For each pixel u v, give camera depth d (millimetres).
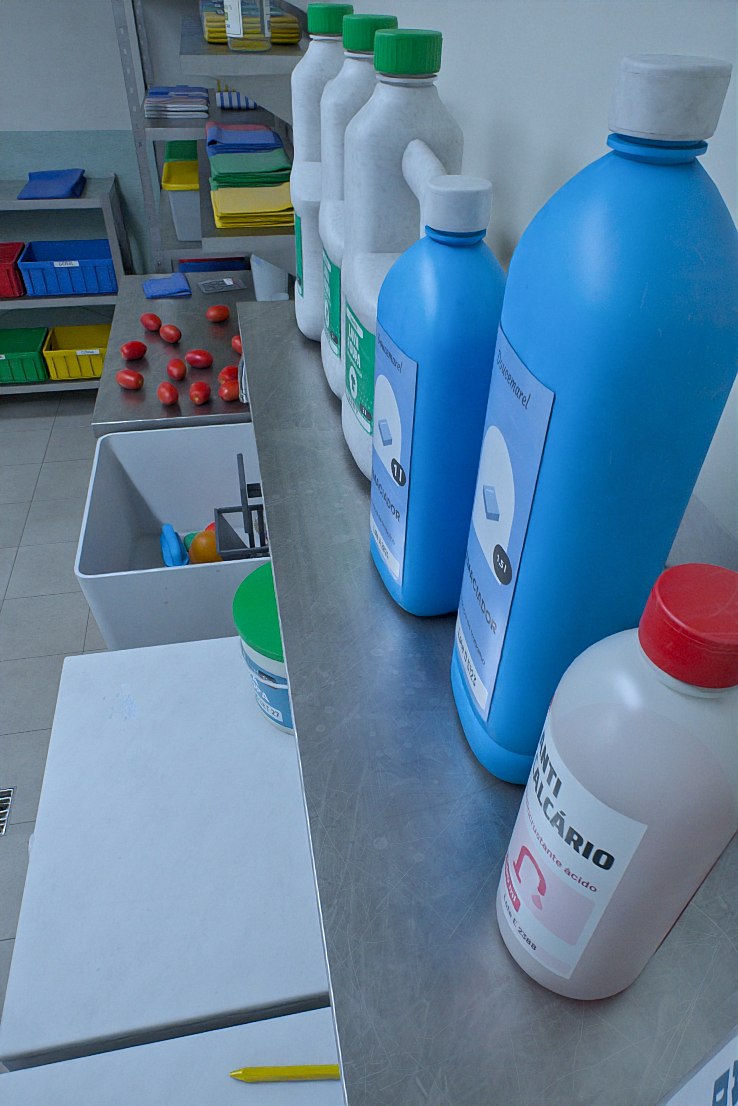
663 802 207
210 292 2433
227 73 1352
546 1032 296
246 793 1045
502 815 371
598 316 225
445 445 390
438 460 396
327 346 699
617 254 222
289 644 460
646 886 235
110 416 1776
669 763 204
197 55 1326
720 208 225
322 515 566
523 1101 278
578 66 514
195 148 2982
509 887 298
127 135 3125
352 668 445
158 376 1948
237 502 1929
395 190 493
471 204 344
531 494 276
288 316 873
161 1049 800
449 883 343
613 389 233
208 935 893
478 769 392
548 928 276
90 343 3617
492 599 328
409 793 380
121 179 3227
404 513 431
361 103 581
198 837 992
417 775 388
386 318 393
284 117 1517
